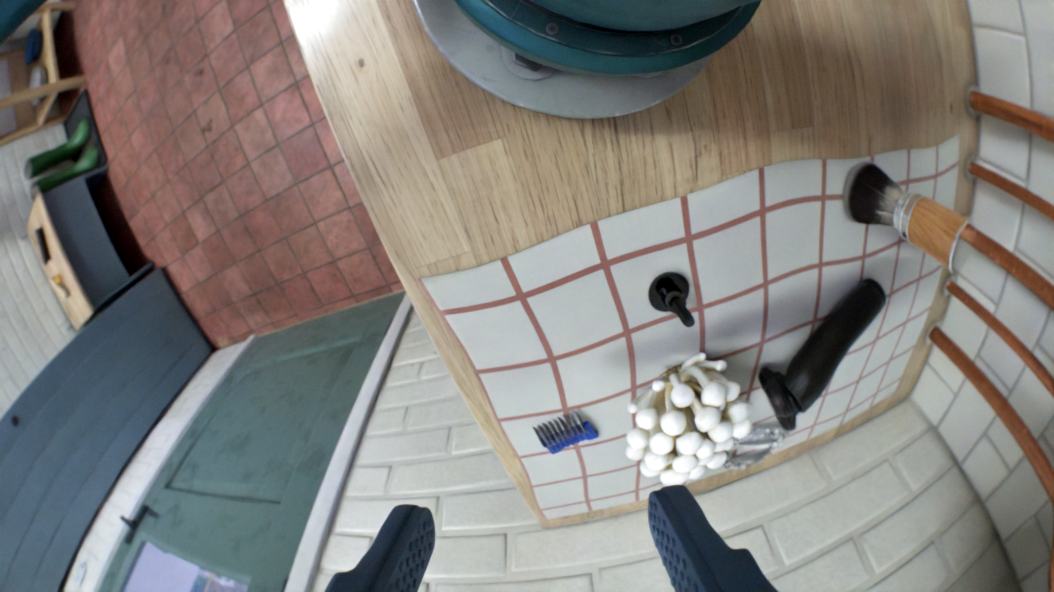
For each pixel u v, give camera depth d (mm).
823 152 183
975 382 174
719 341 265
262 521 547
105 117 845
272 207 1128
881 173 159
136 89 820
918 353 283
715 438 214
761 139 184
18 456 333
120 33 664
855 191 176
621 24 71
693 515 75
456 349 271
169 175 1032
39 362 669
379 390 828
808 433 341
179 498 638
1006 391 130
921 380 301
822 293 240
